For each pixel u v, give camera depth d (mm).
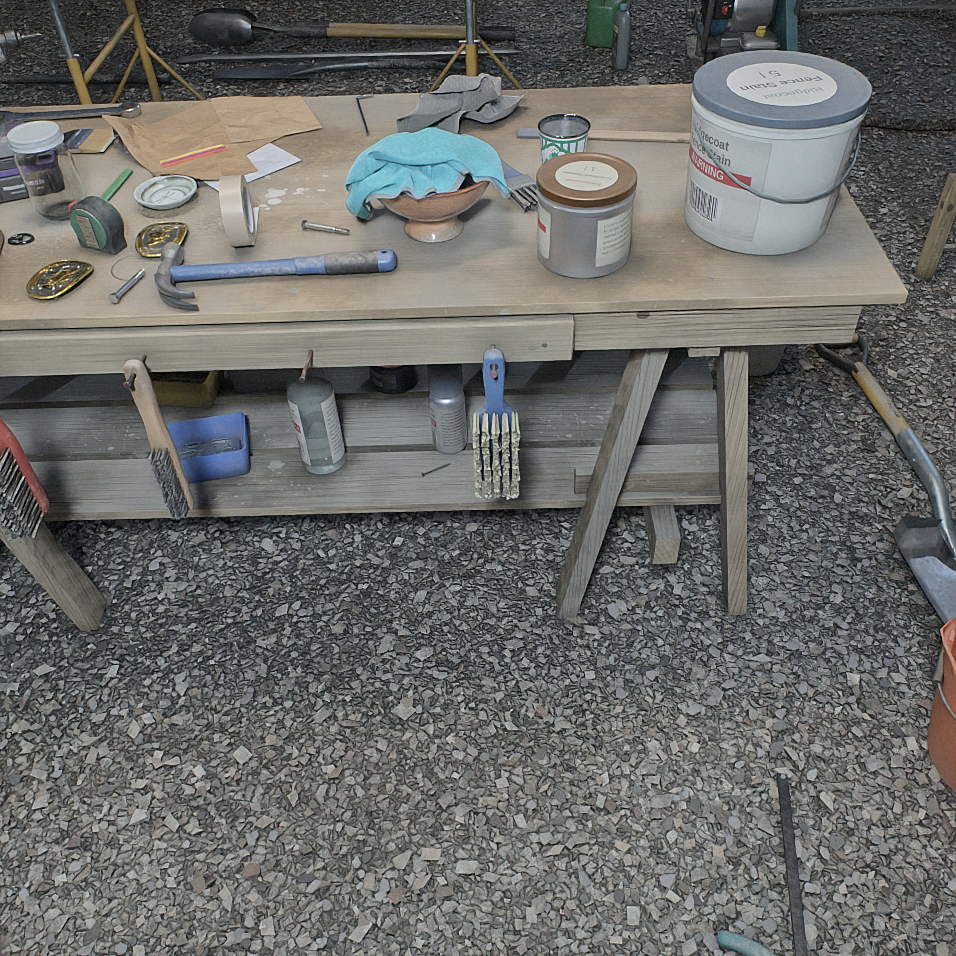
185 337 1231
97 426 1839
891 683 1696
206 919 1438
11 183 1438
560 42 4002
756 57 1271
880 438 2154
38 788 1605
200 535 2003
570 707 1683
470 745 1633
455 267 1279
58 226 1397
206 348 1245
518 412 1828
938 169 3221
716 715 1664
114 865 1504
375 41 4086
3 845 1534
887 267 1244
